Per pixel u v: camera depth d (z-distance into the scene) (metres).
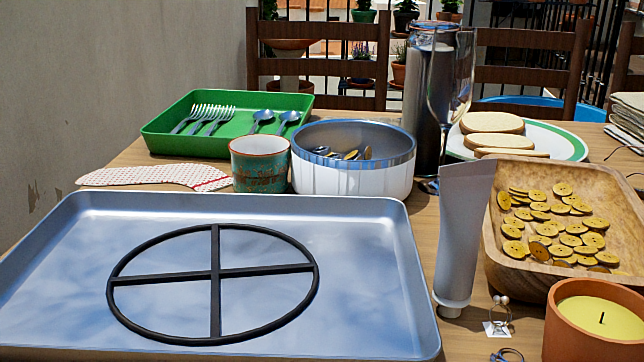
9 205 0.978
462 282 0.473
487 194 0.465
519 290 0.498
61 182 1.149
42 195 1.081
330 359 0.405
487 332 0.478
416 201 0.719
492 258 0.502
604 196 0.688
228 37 2.465
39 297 0.505
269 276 0.546
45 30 1.058
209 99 1.071
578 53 1.437
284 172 0.710
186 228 0.620
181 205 0.662
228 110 1.062
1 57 0.932
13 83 0.969
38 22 1.033
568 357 0.406
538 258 0.568
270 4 3.007
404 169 0.680
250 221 0.651
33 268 0.547
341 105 1.567
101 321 0.476
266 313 0.492
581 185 0.714
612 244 0.598
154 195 0.661
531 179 0.728
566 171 0.720
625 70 1.433
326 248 0.598
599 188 0.702
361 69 1.527
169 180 0.755
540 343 0.467
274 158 0.688
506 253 0.566
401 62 2.987
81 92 1.211
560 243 0.604
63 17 1.119
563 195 0.697
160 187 0.742
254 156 0.679
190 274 0.536
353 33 1.501
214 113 1.042
